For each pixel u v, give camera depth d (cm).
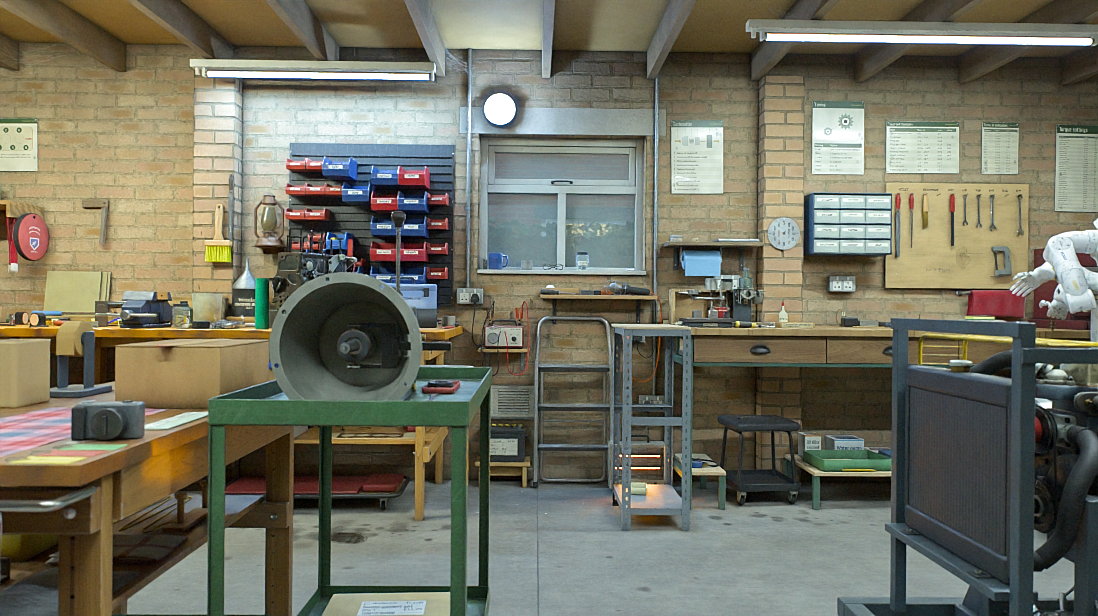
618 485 383.0
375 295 159.6
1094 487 165.9
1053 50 428.0
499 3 368.4
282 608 220.4
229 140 421.6
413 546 315.3
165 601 255.2
